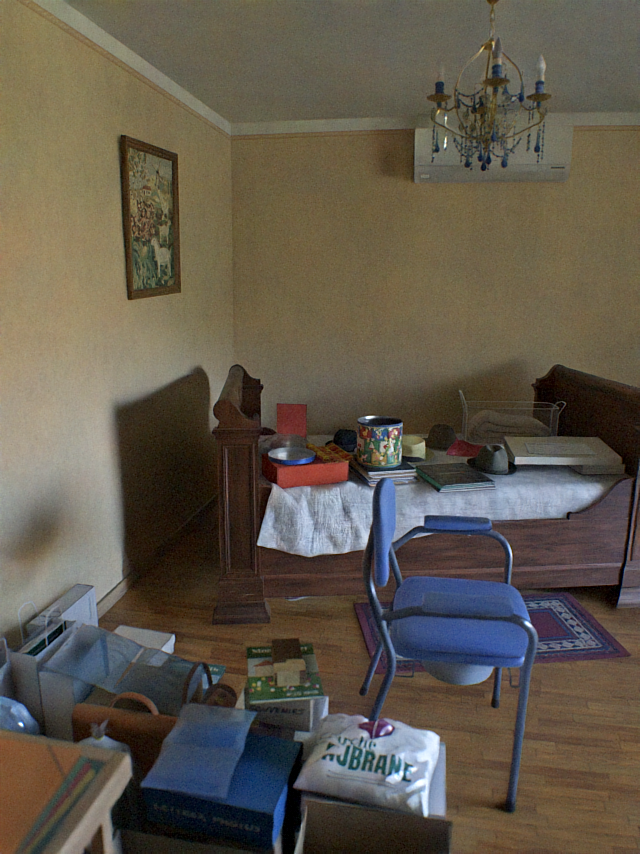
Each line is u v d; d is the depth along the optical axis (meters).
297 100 3.586
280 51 2.811
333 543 2.750
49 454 2.374
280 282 4.289
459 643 1.712
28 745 0.995
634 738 2.032
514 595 1.972
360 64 2.975
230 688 2.009
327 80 3.221
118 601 2.930
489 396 4.181
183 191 3.453
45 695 1.916
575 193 3.816
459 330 4.128
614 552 2.882
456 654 1.715
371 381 4.313
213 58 2.900
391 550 2.133
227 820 1.432
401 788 1.425
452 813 1.742
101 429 2.742
